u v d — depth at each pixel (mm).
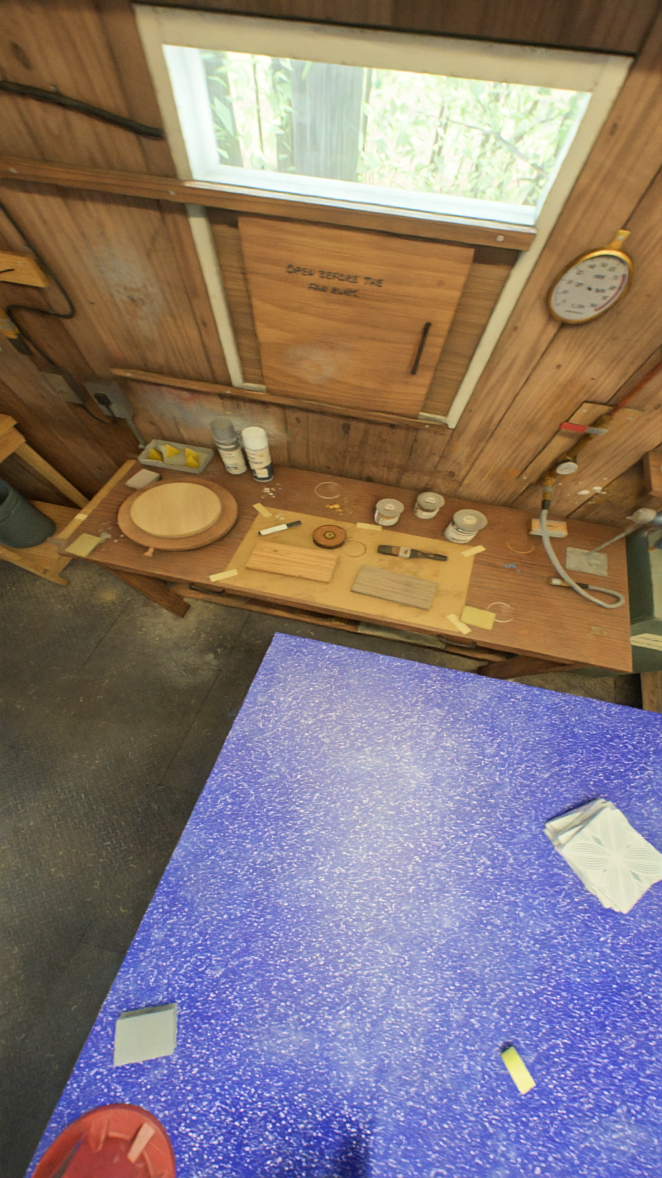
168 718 1610
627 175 496
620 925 718
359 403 934
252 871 734
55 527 1842
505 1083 612
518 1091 608
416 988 662
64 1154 551
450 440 1003
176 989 648
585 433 879
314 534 1091
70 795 1454
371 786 817
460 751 860
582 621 1013
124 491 1169
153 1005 638
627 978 681
